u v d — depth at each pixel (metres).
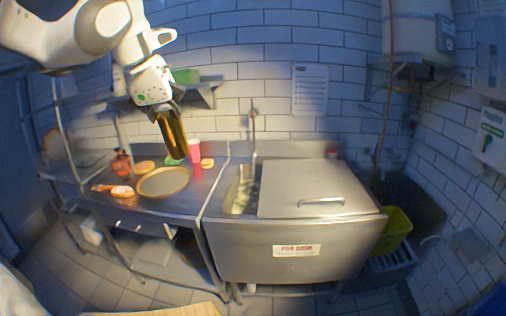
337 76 0.965
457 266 0.525
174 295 1.030
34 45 0.086
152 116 0.410
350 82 0.975
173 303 0.966
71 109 1.053
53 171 0.756
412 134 1.076
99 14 0.125
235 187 0.973
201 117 1.089
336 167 0.979
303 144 1.119
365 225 0.627
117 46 0.216
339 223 0.621
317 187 0.809
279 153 1.148
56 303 0.508
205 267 1.083
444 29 0.413
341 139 1.118
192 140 1.084
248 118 1.086
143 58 0.271
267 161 1.060
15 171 0.754
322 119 1.072
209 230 0.657
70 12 0.099
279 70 0.969
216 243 0.687
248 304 1.034
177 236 1.324
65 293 0.650
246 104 1.052
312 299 1.054
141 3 0.202
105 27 0.144
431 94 0.844
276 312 0.977
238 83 1.004
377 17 0.792
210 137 1.140
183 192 0.793
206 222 0.637
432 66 0.615
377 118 1.053
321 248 0.683
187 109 1.069
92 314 0.221
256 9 0.828
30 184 0.985
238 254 0.711
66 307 0.544
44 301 0.431
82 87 0.980
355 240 0.665
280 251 0.691
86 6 0.105
